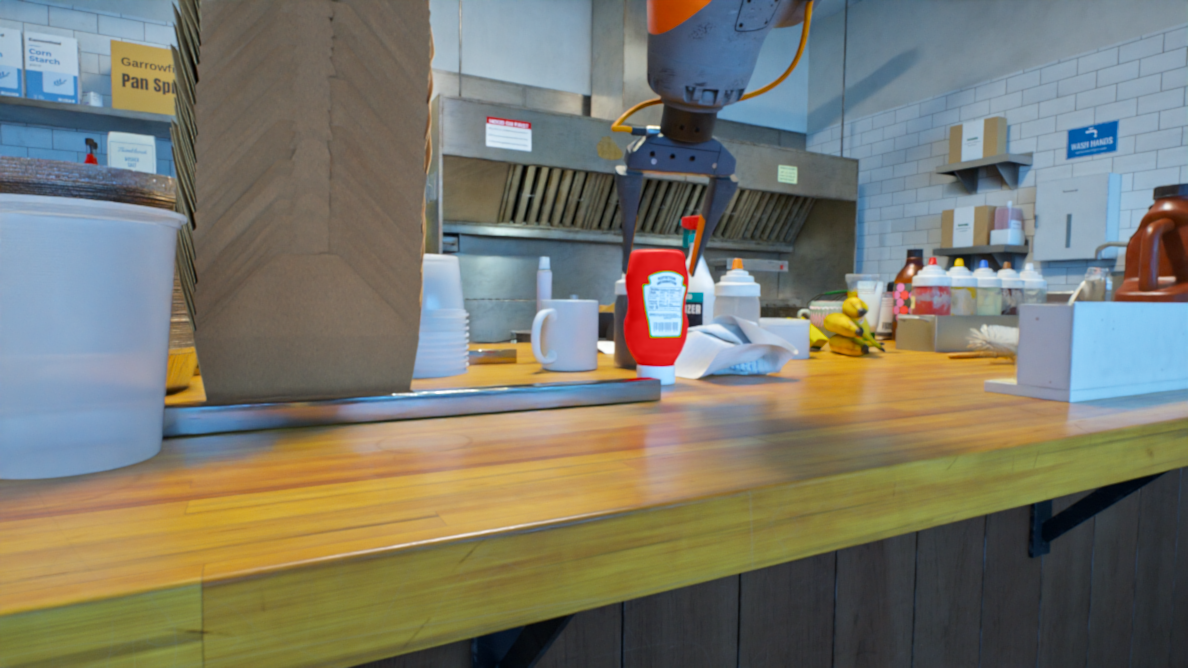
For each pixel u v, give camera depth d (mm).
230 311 506
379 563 249
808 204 3950
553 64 3453
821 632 732
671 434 467
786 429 489
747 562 336
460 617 265
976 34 3297
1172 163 2603
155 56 2418
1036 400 649
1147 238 1027
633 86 3229
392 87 540
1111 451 504
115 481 335
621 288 897
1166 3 2613
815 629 727
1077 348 637
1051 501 927
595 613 593
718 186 673
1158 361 716
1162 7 2624
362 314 547
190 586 220
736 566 333
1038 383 661
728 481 348
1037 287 1429
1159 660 1128
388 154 545
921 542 806
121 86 2371
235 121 497
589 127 2884
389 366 566
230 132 497
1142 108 2688
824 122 4179
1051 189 2898
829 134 4143
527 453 405
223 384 515
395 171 549
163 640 217
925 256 3565
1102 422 533
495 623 273
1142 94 2687
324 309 534
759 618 687
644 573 306
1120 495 835
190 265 501
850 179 3658
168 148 2681
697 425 501
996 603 889
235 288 505
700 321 1388
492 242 3327
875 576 770
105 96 2576
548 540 282
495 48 3302
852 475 370
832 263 3847
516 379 769
